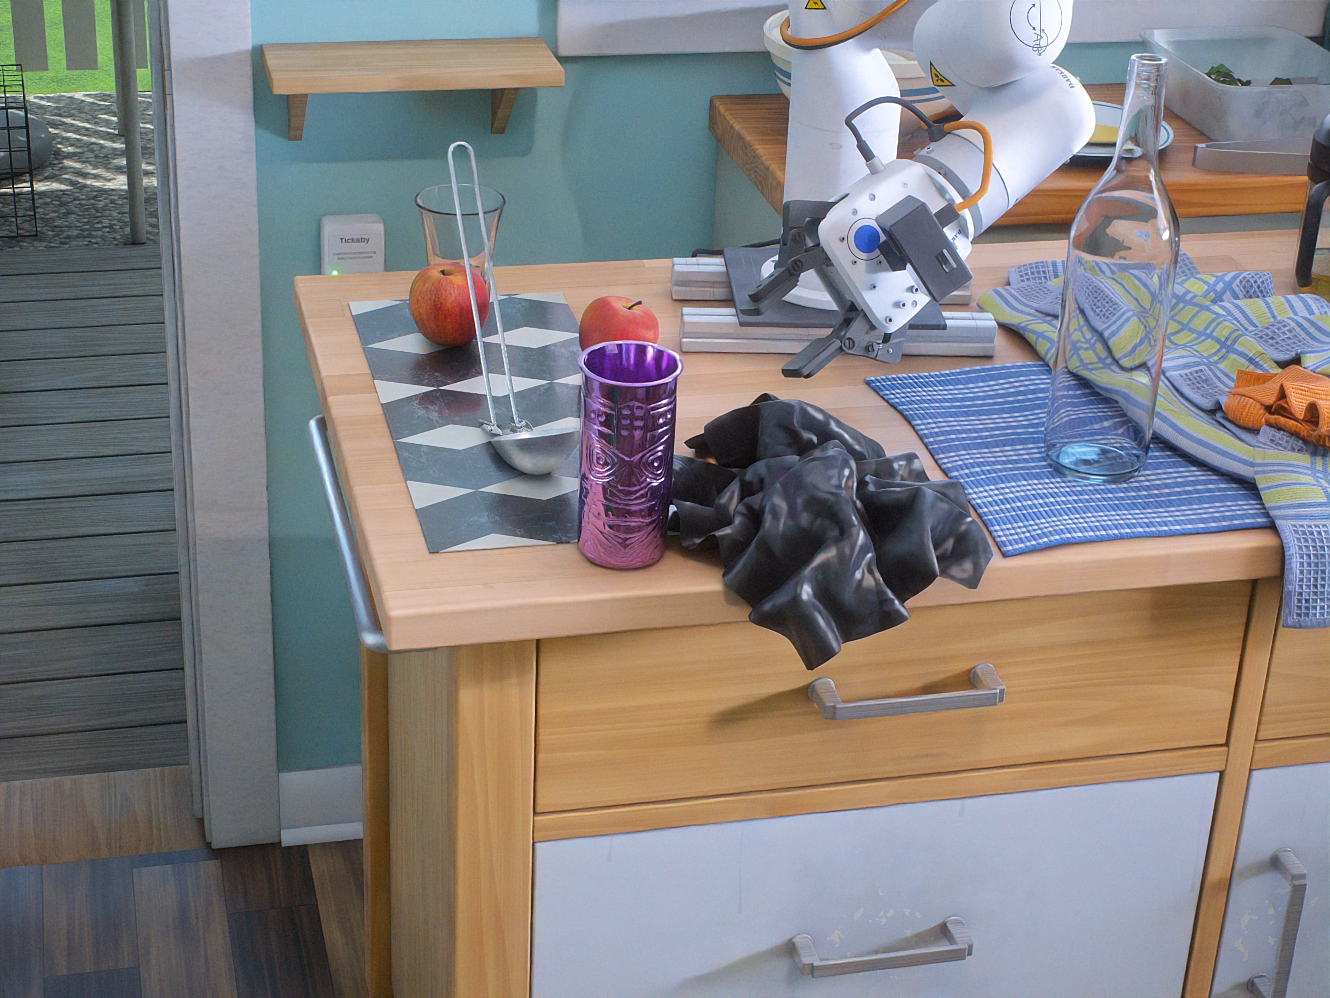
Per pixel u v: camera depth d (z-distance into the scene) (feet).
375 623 5.846
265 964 8.868
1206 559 5.783
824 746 5.882
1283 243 7.746
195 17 8.018
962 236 5.736
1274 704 6.166
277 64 7.938
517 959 5.932
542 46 8.268
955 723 5.947
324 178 8.431
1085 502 5.947
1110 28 8.842
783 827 5.963
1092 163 8.095
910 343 6.742
